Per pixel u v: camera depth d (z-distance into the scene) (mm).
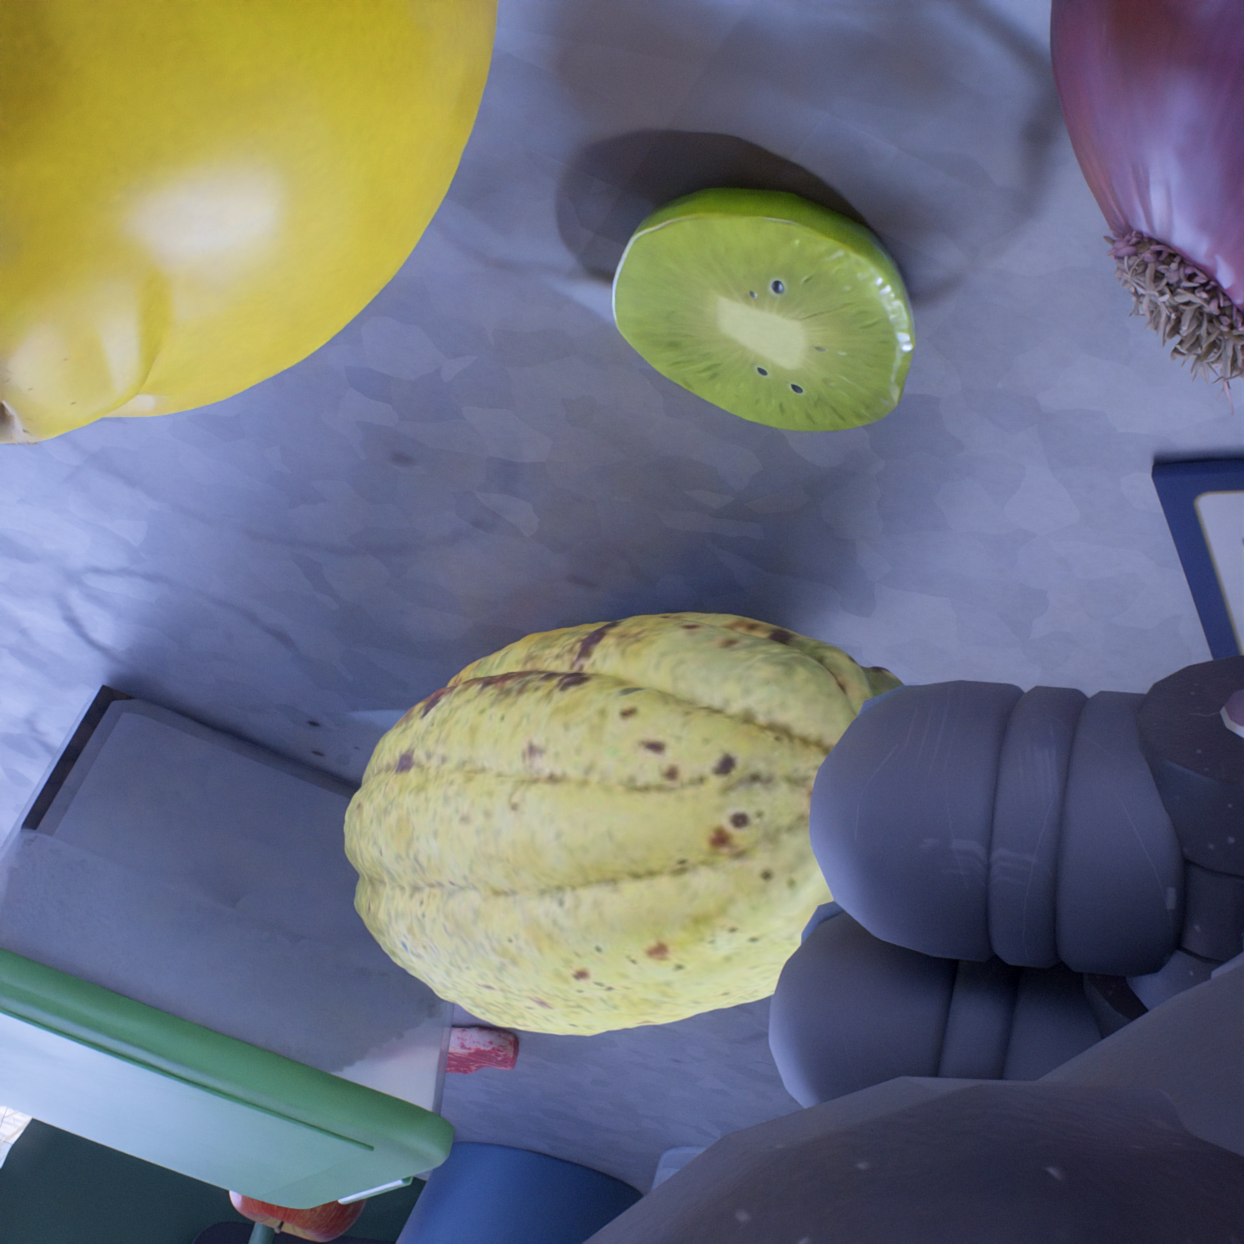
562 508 352
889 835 121
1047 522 315
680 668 318
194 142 154
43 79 146
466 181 275
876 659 372
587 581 375
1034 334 272
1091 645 346
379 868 375
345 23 158
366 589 403
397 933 371
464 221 284
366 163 168
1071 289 261
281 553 398
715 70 241
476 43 179
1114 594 329
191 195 157
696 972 316
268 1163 537
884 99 238
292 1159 517
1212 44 139
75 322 157
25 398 158
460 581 388
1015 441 297
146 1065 455
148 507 395
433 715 363
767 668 307
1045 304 266
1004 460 302
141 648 464
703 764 301
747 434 315
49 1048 470
